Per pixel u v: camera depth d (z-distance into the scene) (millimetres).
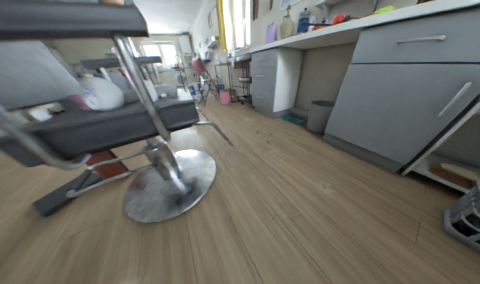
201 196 575
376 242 374
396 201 490
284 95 1324
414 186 543
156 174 685
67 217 492
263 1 1337
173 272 345
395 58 464
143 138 350
